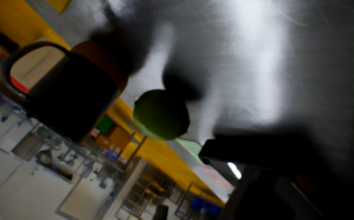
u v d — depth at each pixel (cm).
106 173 1126.0
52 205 532.2
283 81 17.7
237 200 10.6
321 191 29.6
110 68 27.2
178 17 18.1
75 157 515.3
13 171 471.1
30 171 493.0
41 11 30.1
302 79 16.6
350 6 11.3
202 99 26.5
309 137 21.7
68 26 29.5
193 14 17.0
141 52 25.2
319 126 19.7
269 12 13.8
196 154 44.9
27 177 490.2
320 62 14.7
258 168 24.1
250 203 10.0
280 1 12.9
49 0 25.9
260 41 15.8
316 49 14.1
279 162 22.5
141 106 26.2
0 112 445.9
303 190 24.0
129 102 41.3
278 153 23.0
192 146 42.2
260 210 10.0
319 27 13.0
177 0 16.7
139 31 22.3
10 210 474.6
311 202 24.6
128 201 683.8
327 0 11.7
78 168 535.9
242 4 14.3
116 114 434.0
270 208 10.1
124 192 670.3
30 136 296.5
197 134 36.4
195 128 34.8
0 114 446.2
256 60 17.4
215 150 30.2
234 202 10.8
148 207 742.3
